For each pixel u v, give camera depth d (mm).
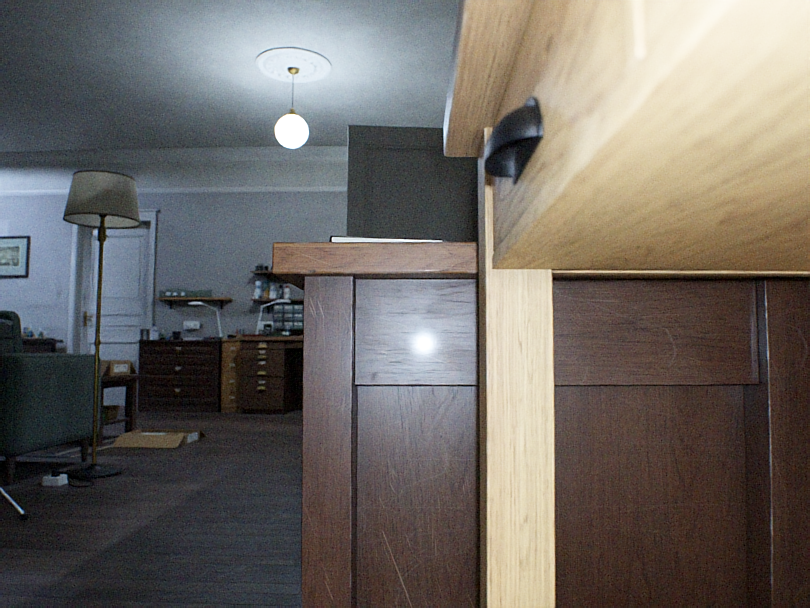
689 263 549
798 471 774
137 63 4861
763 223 379
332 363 793
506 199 503
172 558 1802
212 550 1885
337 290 800
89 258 7065
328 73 5059
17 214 7008
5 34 4338
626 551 832
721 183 291
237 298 6895
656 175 280
